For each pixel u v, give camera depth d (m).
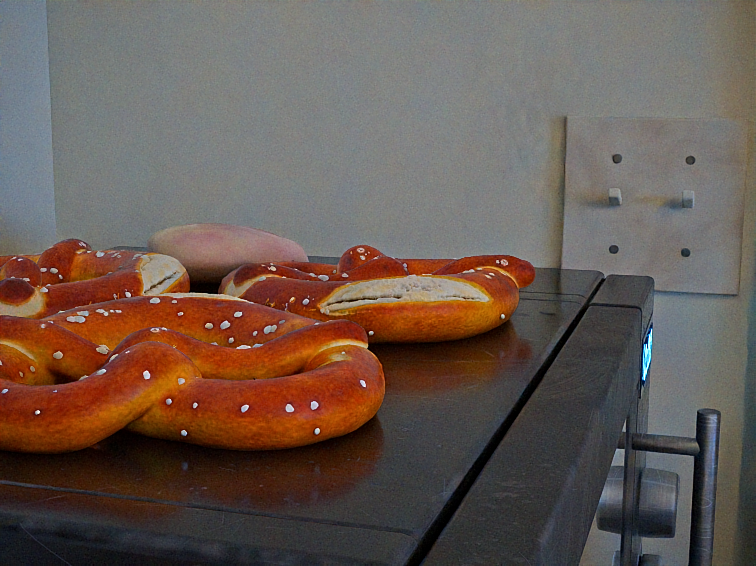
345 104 0.803
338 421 0.371
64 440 0.357
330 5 0.795
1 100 0.813
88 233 0.881
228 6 0.817
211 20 0.823
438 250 0.801
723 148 0.729
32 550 0.307
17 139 0.834
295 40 0.806
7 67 0.818
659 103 0.741
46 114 0.868
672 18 0.730
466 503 0.328
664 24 0.732
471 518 0.316
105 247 0.878
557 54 0.755
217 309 0.465
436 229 0.798
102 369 0.369
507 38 0.763
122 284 0.539
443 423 0.399
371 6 0.786
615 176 0.752
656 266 0.753
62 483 0.336
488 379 0.459
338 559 0.285
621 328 0.567
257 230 0.687
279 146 0.823
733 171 0.729
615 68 0.745
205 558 0.292
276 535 0.298
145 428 0.375
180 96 0.839
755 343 0.747
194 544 0.295
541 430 0.398
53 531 0.306
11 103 0.825
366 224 0.813
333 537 0.297
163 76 0.841
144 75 0.845
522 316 0.586
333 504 0.321
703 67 0.729
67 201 0.882
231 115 0.830
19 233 0.843
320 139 0.813
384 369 0.474
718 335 0.754
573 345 0.529
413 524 0.307
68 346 0.415
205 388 0.369
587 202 0.760
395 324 0.508
